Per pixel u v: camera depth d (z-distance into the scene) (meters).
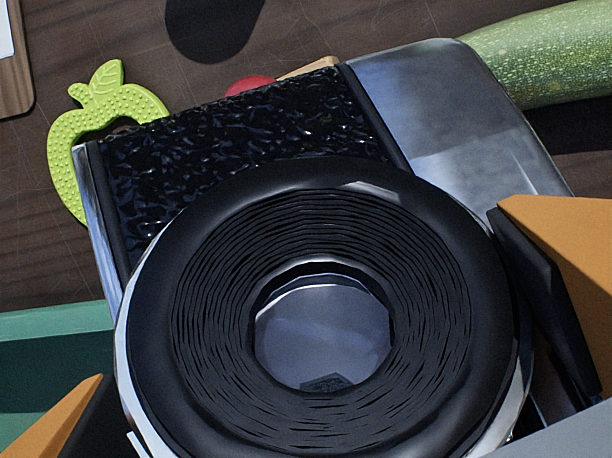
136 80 0.470
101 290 0.509
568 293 0.091
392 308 0.113
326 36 0.429
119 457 0.114
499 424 0.105
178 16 0.453
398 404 0.104
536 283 0.098
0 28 0.488
